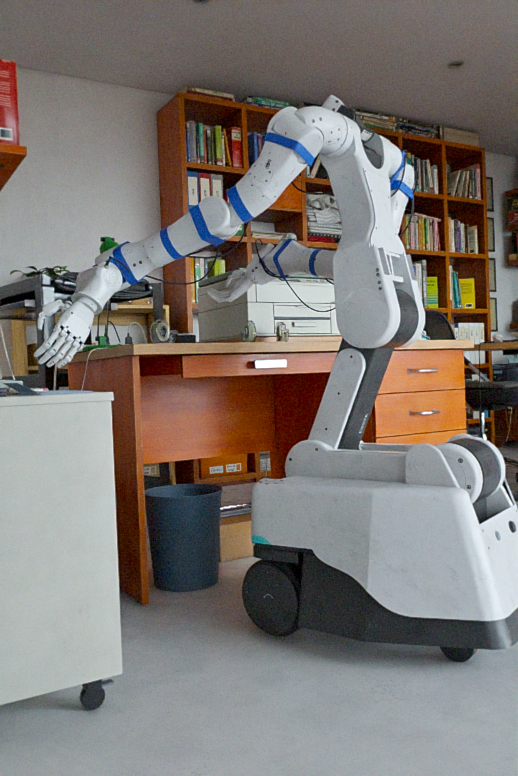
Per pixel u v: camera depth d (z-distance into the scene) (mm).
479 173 5104
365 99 4431
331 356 2274
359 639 1499
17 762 1181
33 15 3263
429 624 1463
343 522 1561
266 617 1693
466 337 5023
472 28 3554
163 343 1934
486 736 1205
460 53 3832
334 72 4013
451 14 3404
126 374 1991
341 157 1701
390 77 4112
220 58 3780
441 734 1218
